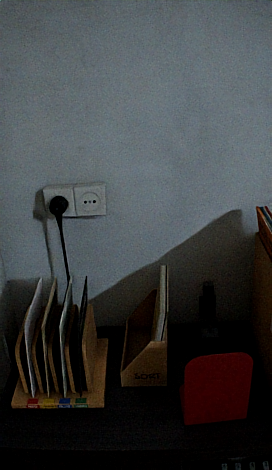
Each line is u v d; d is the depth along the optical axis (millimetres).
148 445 796
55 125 949
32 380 897
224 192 998
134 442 805
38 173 998
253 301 1040
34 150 975
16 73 902
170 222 1035
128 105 925
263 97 902
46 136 961
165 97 914
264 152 953
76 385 928
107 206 1018
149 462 803
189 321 1151
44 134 959
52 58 887
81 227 1050
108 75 899
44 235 1063
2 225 1057
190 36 856
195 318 1146
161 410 874
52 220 1046
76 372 941
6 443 814
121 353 1044
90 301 1137
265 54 862
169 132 946
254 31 843
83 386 933
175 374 966
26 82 910
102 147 967
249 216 1020
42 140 965
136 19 846
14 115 942
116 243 1064
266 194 995
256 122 926
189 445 787
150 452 789
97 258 1083
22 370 894
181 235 1048
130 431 831
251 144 947
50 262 1094
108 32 860
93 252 1077
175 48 869
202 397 799
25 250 1083
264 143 945
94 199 983
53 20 852
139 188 1003
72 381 904
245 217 1021
